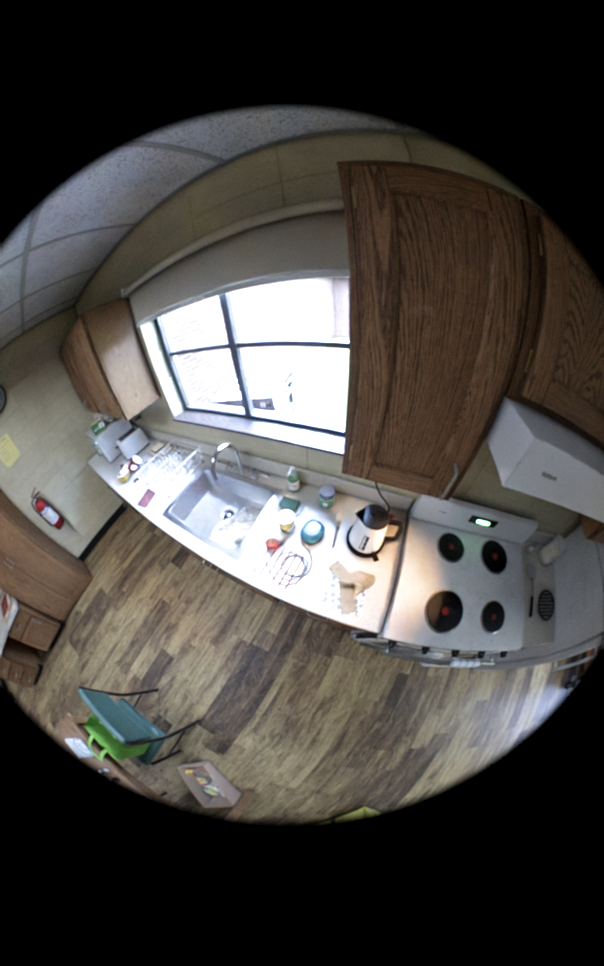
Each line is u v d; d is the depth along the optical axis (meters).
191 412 1.395
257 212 0.357
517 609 0.427
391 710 0.675
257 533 0.993
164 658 1.057
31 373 0.835
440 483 0.442
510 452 0.238
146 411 1.541
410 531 0.861
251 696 0.889
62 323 0.935
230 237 0.441
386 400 0.385
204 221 0.403
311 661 1.083
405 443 0.433
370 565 0.815
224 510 1.290
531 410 0.226
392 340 0.300
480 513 0.699
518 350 0.193
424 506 0.834
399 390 0.363
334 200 0.250
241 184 0.262
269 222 0.365
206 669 1.035
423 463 0.442
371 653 1.061
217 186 0.268
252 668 1.061
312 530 0.914
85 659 0.816
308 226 0.357
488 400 0.269
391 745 0.419
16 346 0.566
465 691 0.567
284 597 0.759
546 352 0.140
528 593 0.466
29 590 0.718
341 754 0.447
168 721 0.612
